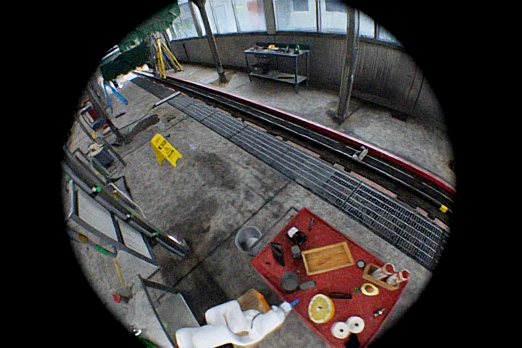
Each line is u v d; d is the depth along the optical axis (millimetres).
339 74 3785
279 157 2900
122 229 1233
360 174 2392
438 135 2649
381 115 3225
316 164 2707
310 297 1004
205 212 2429
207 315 873
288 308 796
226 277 1837
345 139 2812
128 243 1168
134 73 10753
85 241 878
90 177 1043
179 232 2287
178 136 3879
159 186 2925
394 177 2168
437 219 1789
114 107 6546
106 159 3508
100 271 2047
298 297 1016
